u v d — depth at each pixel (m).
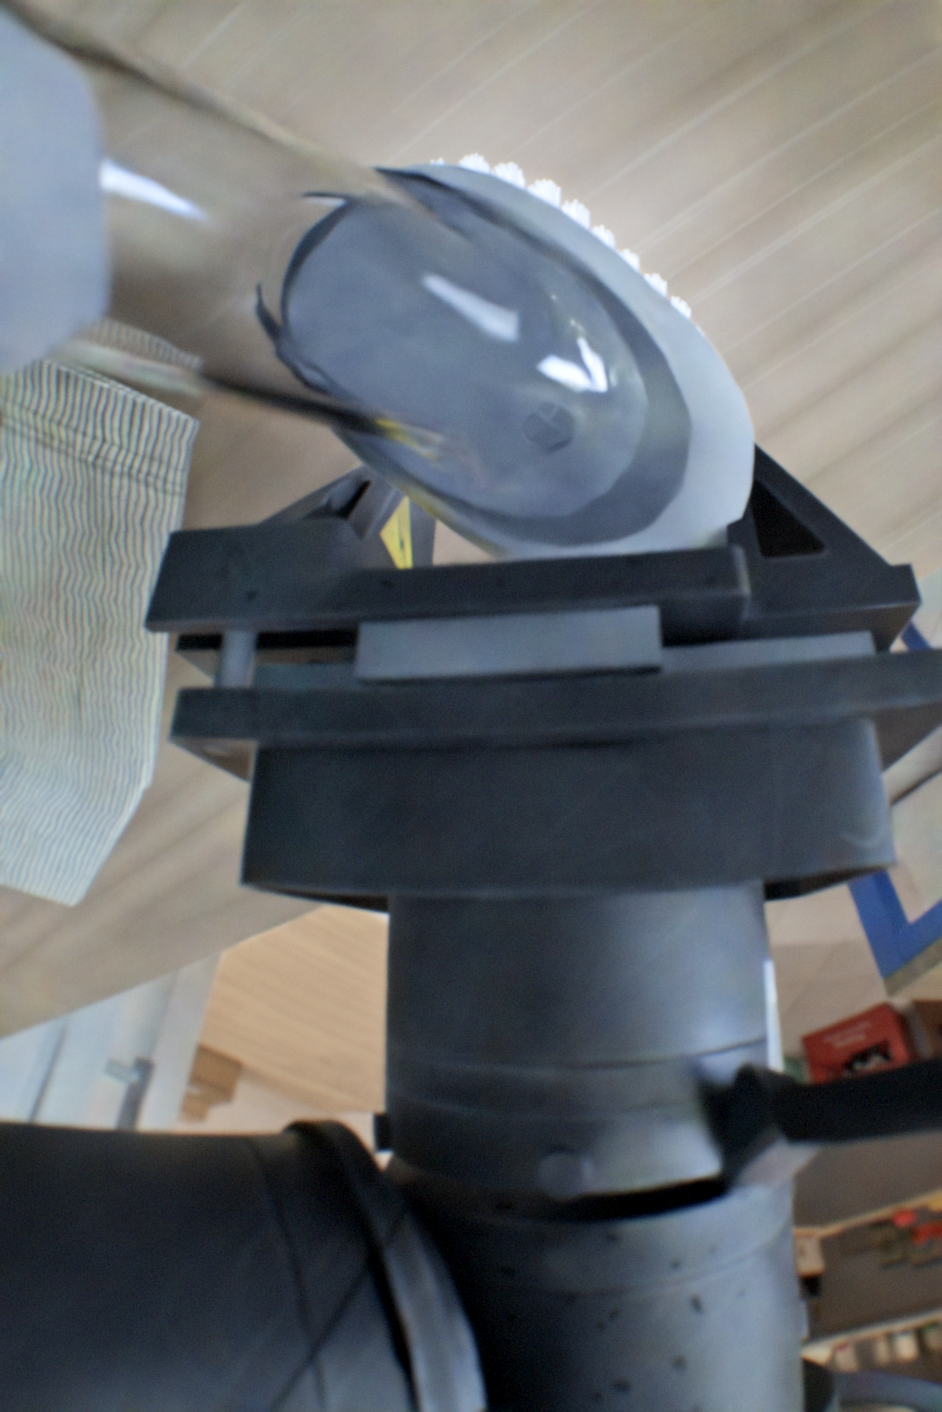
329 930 1.802
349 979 1.964
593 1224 0.055
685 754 0.081
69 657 0.178
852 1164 2.196
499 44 0.122
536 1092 0.063
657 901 0.077
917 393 0.167
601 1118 0.062
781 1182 0.067
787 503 0.126
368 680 0.088
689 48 0.125
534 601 0.089
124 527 0.160
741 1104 0.066
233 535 0.098
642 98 0.130
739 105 0.131
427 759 0.082
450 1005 0.071
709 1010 0.072
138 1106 0.464
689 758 0.081
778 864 0.074
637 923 0.075
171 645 0.186
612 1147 0.060
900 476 0.179
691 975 0.074
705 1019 0.071
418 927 0.079
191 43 0.113
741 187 0.140
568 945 0.072
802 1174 2.270
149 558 0.166
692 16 0.122
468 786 0.080
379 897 0.120
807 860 0.074
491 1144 0.061
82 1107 0.405
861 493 0.180
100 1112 0.835
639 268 0.148
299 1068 2.401
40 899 0.254
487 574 0.092
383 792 0.080
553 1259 0.053
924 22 0.123
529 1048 0.066
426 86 0.125
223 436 0.157
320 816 0.079
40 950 0.279
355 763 0.082
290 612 0.090
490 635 0.090
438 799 0.080
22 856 0.191
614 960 0.072
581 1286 0.051
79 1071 0.425
